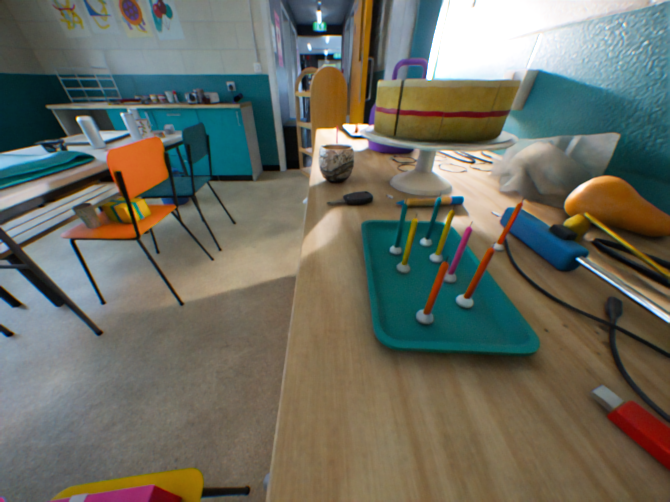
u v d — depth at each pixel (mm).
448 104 328
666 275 237
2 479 762
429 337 194
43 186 874
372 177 541
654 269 246
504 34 683
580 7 481
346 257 290
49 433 862
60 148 1220
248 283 1513
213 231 2052
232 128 2696
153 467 785
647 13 382
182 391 980
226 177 3101
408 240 239
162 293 1442
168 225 2141
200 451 819
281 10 3713
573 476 128
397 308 220
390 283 247
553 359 182
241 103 2695
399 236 276
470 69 841
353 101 2653
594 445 139
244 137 2755
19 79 2522
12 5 2429
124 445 833
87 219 1150
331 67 2513
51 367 1064
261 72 2796
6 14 2424
